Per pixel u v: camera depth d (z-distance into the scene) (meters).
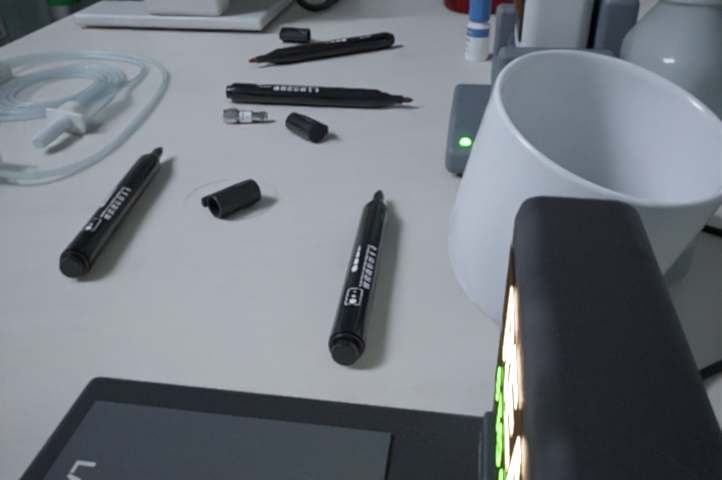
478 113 0.438
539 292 0.136
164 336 0.282
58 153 0.442
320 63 0.600
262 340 0.279
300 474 0.205
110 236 0.339
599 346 0.120
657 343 0.121
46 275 0.322
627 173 0.281
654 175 0.271
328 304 0.300
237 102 0.519
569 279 0.138
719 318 0.288
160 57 0.622
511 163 0.220
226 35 0.684
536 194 0.216
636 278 0.138
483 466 0.178
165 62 0.609
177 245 0.343
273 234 0.351
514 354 0.138
